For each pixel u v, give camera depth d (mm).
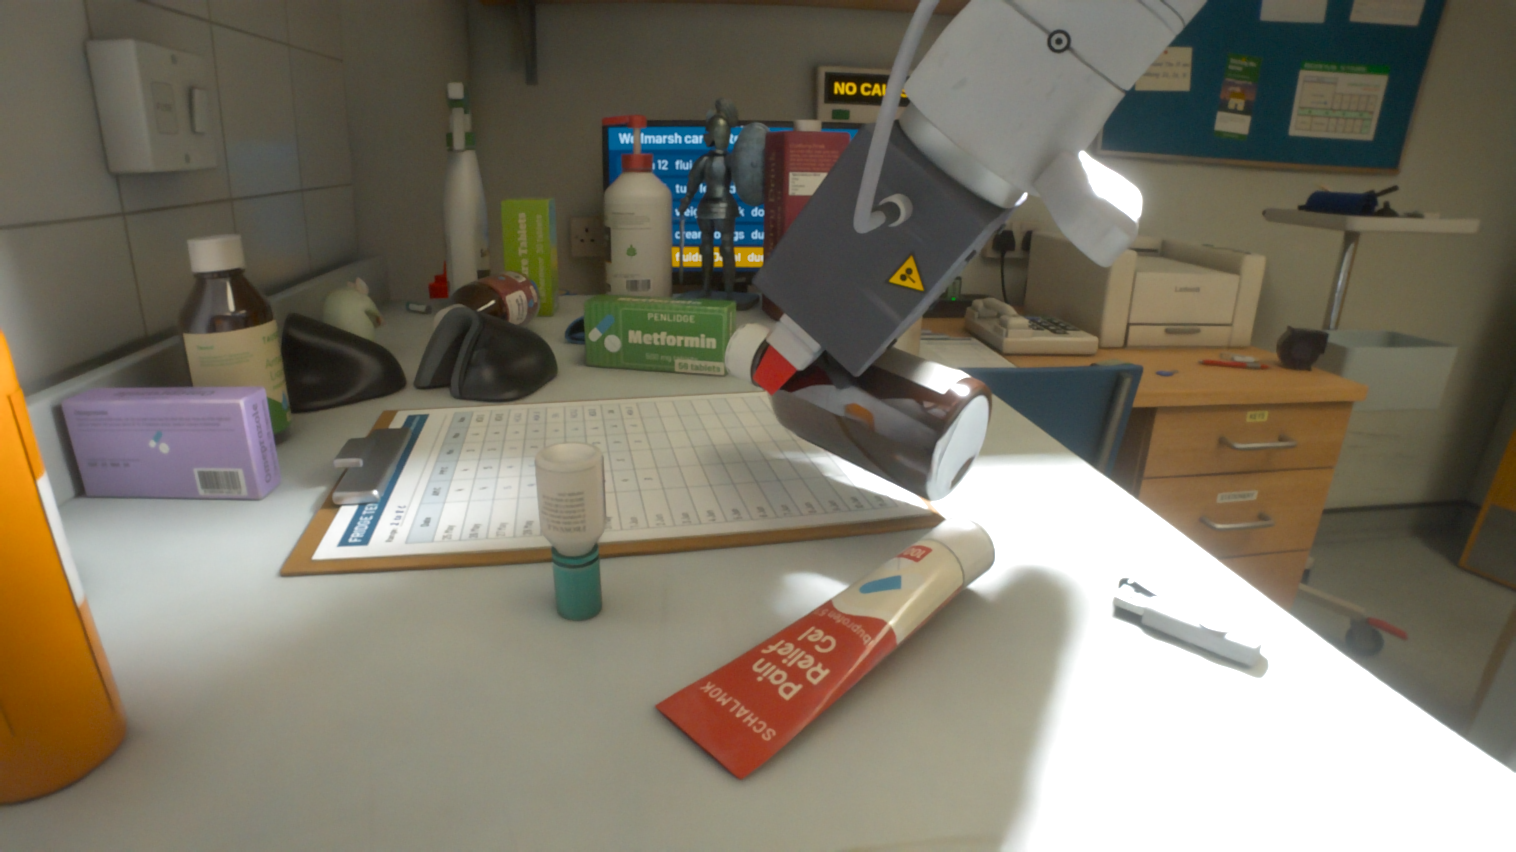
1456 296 1886
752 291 1739
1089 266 1394
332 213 838
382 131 1016
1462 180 1779
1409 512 2112
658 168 1404
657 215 863
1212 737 222
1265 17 1601
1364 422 1991
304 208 762
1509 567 1826
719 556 344
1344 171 1731
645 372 629
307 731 227
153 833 185
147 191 496
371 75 963
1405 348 1348
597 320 629
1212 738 221
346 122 870
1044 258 1568
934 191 277
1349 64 1648
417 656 268
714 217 859
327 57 805
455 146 796
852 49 1585
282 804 198
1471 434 2038
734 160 842
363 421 511
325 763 214
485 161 1603
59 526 194
